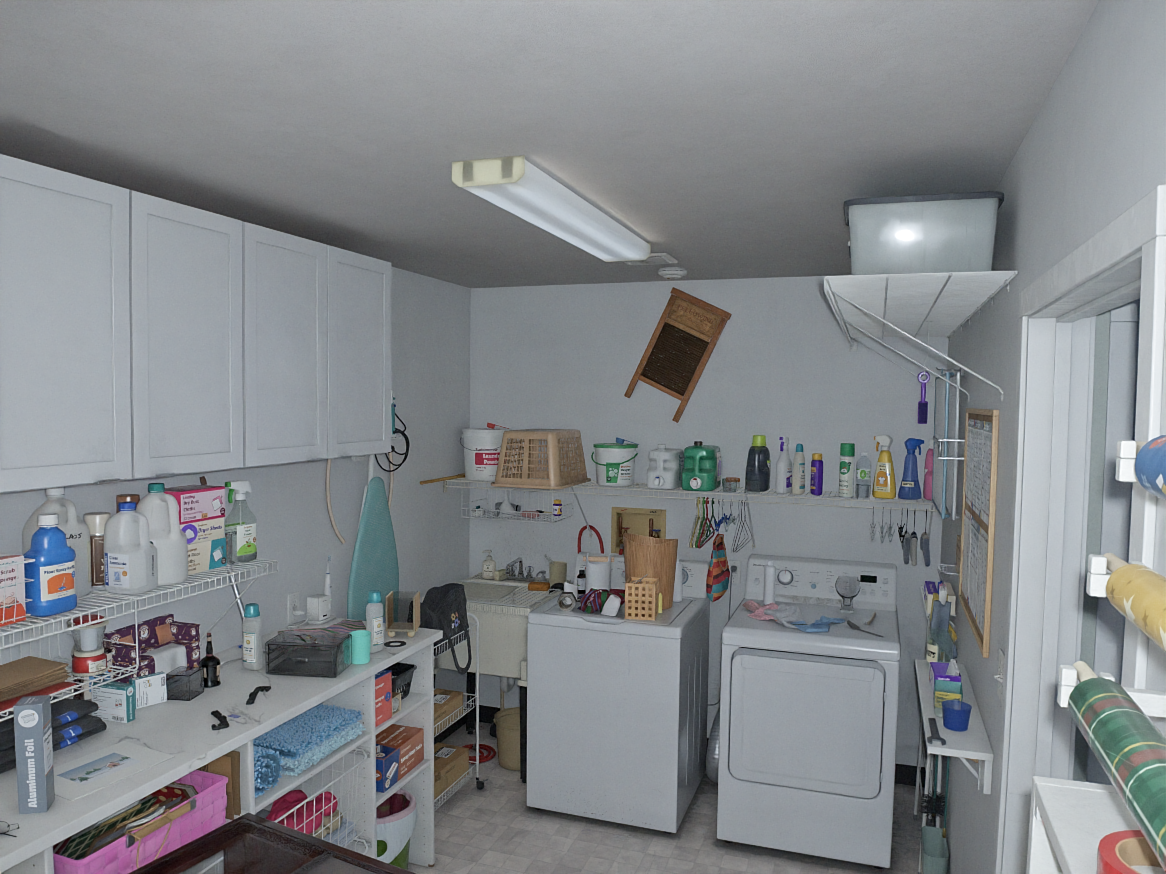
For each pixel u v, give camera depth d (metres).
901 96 1.625
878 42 1.380
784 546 4.127
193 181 2.335
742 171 2.192
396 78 1.570
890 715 3.171
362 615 3.584
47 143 1.968
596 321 4.395
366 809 2.849
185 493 2.472
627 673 3.520
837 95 1.629
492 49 1.435
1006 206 2.117
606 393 4.396
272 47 1.427
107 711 2.255
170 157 2.095
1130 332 1.847
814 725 3.263
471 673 4.559
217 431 2.439
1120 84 1.098
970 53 1.413
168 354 2.258
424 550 4.234
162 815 1.946
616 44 1.409
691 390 4.222
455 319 4.474
